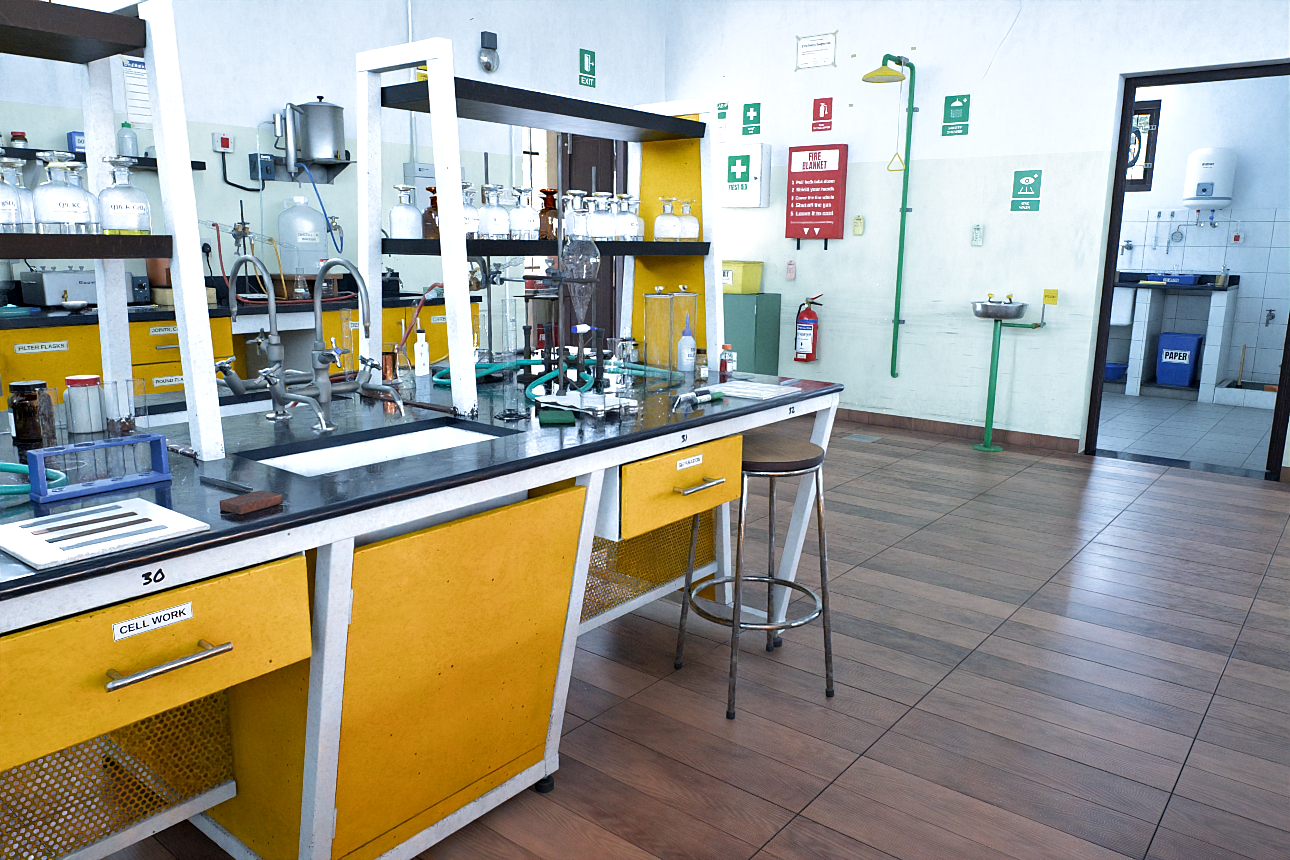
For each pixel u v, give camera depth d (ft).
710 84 21.604
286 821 5.195
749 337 20.659
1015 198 17.721
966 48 17.882
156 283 12.855
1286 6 14.719
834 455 17.311
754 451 7.773
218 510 4.212
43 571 3.423
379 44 16.227
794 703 7.953
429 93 6.281
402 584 4.888
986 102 17.798
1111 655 8.962
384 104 6.806
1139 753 7.228
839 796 6.620
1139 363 24.521
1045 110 17.163
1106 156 16.642
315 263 14.718
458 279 6.428
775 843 6.092
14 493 4.314
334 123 14.887
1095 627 9.617
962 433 19.055
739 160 20.925
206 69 13.997
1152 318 24.702
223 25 14.105
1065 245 17.293
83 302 11.335
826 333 20.677
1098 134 16.670
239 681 4.081
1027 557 11.755
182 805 5.235
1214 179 23.630
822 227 20.081
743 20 20.815
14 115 12.171
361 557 4.607
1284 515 13.745
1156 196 25.453
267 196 15.012
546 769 6.546
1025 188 17.581
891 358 19.587
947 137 18.356
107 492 4.486
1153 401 23.826
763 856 5.961
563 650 6.249
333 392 6.074
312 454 5.731
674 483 6.459
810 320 20.382
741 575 7.538
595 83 20.544
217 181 14.352
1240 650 9.104
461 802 5.954
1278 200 23.752
